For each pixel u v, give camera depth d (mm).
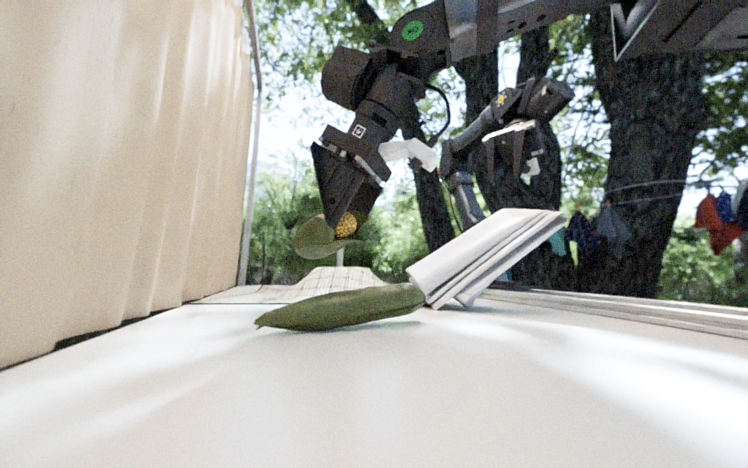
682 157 2435
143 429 97
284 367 153
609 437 97
